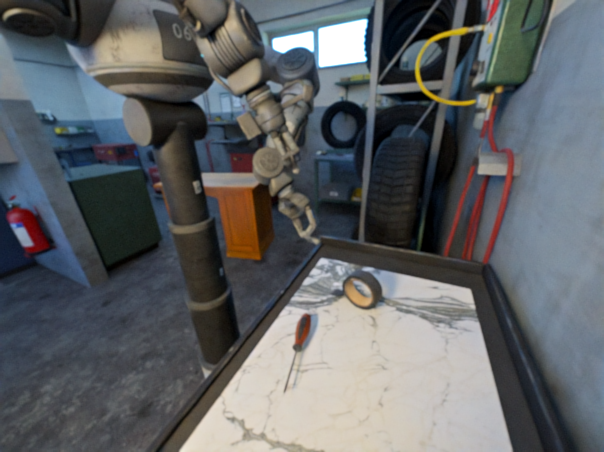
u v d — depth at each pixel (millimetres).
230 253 2489
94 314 1809
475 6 1136
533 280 434
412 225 933
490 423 299
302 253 2539
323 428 300
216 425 307
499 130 763
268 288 2024
